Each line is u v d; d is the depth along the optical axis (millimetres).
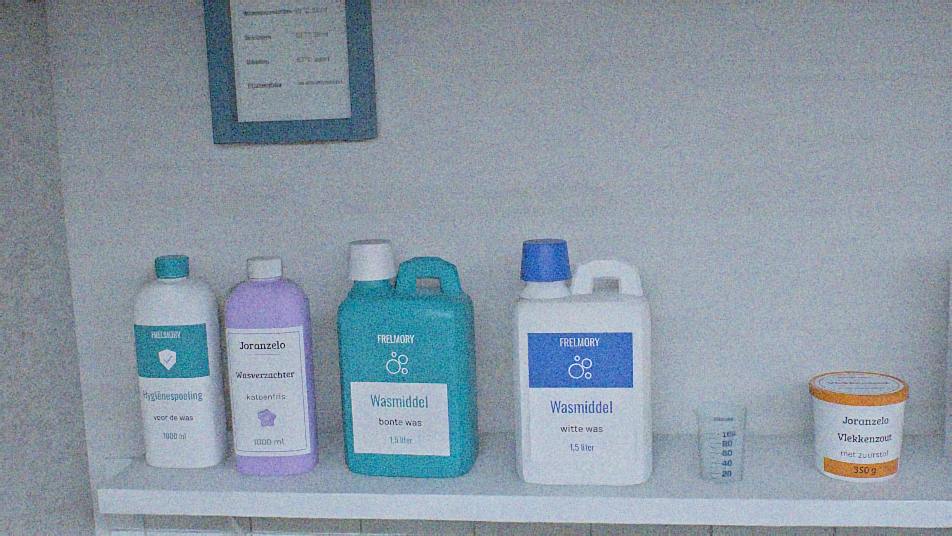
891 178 1296
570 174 1346
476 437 1282
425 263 1245
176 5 1378
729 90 1305
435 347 1218
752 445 1323
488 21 1330
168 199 1421
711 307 1349
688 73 1308
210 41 1337
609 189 1343
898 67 1275
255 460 1274
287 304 1245
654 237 1345
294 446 1269
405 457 1247
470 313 1251
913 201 1297
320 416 1441
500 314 1387
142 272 1442
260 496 1230
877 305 1322
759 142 1310
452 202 1372
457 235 1378
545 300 1187
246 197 1407
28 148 1356
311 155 1386
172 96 1398
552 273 1189
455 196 1370
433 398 1229
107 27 1395
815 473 1221
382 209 1385
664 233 1343
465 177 1364
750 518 1158
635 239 1349
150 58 1394
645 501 1170
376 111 1366
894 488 1167
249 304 1244
